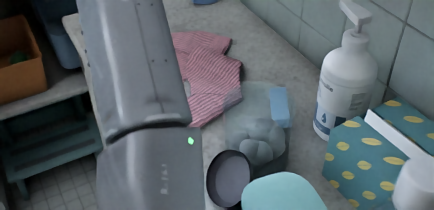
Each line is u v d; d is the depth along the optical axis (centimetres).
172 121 42.0
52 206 162.7
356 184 56.9
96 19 43.5
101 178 41.5
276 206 50.8
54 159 161.0
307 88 76.6
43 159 161.0
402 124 57.9
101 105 44.4
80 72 149.9
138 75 41.9
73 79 147.3
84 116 176.6
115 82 41.3
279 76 79.0
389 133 55.6
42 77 139.0
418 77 64.0
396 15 63.9
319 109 65.3
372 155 54.1
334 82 60.3
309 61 82.1
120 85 41.1
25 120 180.5
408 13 62.1
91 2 44.3
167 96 42.7
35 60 134.1
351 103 61.4
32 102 139.4
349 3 58.0
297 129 69.6
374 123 57.2
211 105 71.1
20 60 149.7
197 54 80.3
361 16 55.7
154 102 41.5
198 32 86.8
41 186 169.3
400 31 64.2
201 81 77.3
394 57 66.9
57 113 185.8
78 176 172.5
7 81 134.1
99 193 41.3
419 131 56.9
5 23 150.6
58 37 138.9
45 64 153.4
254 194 52.2
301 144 67.3
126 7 43.8
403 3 62.1
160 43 44.3
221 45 84.8
